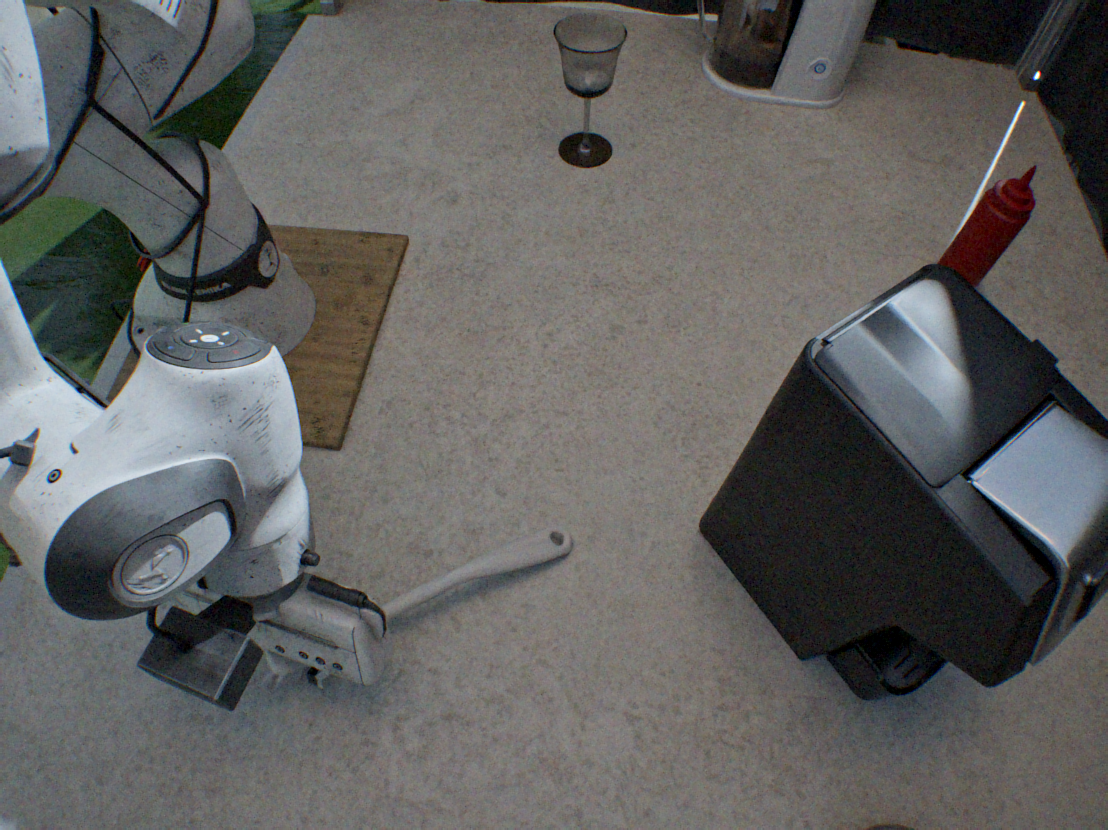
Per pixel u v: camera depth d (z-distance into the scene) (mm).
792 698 561
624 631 593
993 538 319
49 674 569
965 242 688
